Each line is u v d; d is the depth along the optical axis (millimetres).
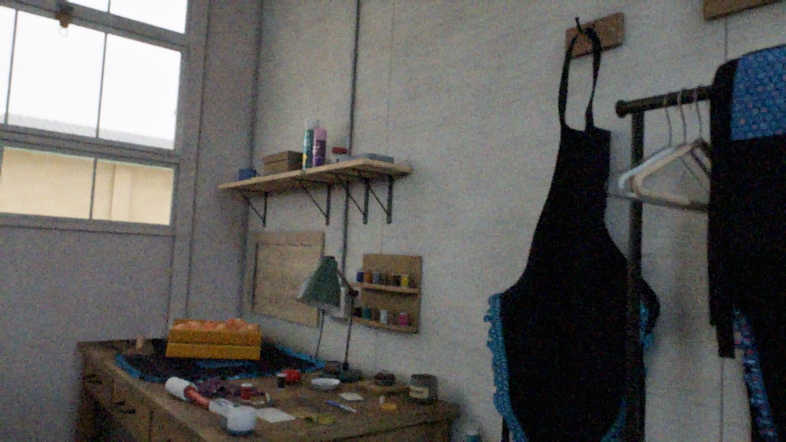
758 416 1117
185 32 2928
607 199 1439
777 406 1080
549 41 1620
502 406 1366
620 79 1438
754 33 1205
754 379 1109
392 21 2216
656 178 1345
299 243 2609
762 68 879
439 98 1965
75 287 2593
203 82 2979
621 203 1409
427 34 2044
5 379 2423
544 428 1352
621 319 1356
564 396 1385
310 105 2667
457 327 1810
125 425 1935
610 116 1452
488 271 1728
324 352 2401
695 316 1252
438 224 1917
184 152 2894
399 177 2102
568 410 1391
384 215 2154
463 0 1912
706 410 1219
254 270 2953
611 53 1464
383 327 1998
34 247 2498
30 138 2489
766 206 847
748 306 933
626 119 1417
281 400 1697
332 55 2548
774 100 852
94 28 2656
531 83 1658
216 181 3010
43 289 2516
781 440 1082
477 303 1752
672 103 1024
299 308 2561
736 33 1233
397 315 2032
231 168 3063
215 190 3006
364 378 2069
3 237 2430
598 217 1371
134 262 2751
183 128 2896
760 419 1108
